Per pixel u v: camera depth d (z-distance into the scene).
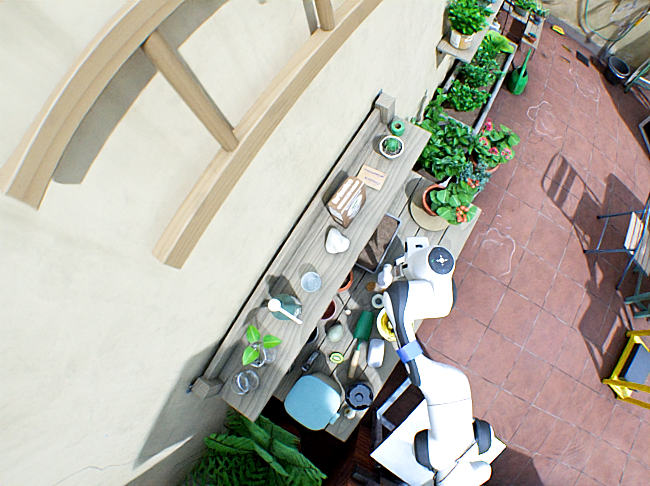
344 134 1.062
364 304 1.418
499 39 1.982
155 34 0.262
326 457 2.033
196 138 0.505
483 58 1.796
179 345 0.788
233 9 0.407
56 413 0.394
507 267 2.202
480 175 1.985
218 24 0.403
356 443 1.665
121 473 0.713
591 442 1.744
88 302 0.436
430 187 1.367
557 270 2.148
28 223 0.265
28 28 0.180
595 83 2.473
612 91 2.434
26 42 0.182
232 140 0.477
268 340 0.885
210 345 0.965
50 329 0.355
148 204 0.481
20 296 0.278
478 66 1.710
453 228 1.450
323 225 1.111
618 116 2.361
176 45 0.364
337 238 1.047
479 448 0.720
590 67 2.526
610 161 2.273
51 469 0.432
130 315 0.557
